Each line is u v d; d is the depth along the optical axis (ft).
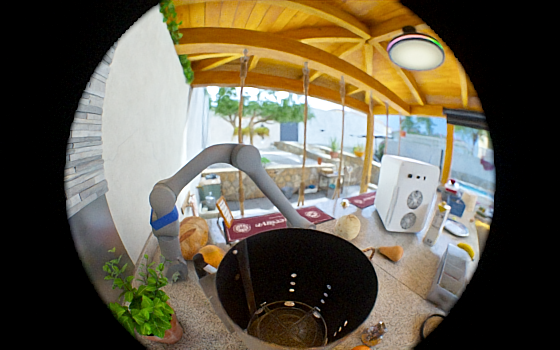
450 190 3.355
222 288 0.485
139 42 0.703
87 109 0.348
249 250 0.724
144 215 1.500
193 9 1.455
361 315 0.365
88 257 0.330
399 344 0.418
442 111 3.917
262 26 2.895
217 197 8.613
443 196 3.280
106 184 0.686
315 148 23.992
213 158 1.068
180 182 0.942
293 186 12.848
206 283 0.512
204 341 0.603
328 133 33.075
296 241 0.822
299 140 30.599
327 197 12.349
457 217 2.089
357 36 2.768
